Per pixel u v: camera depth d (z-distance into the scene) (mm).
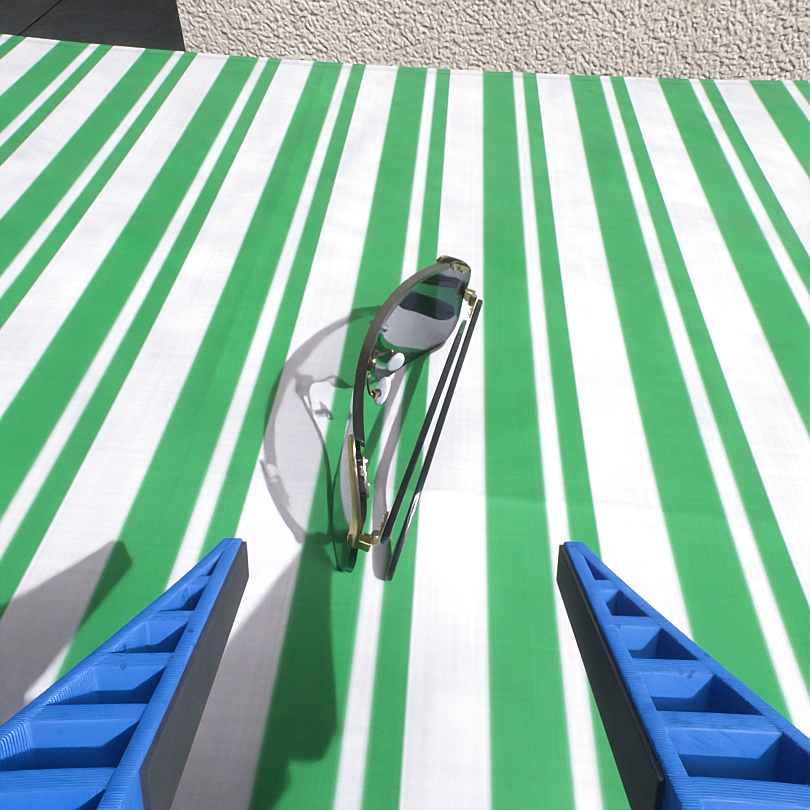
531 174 473
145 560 264
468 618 250
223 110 527
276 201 442
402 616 250
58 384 326
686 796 94
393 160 482
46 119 507
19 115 509
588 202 449
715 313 373
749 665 242
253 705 228
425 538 272
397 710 228
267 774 215
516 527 277
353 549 242
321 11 958
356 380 242
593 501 287
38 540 269
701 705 118
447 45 973
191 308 367
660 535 276
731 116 535
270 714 227
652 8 923
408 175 469
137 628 127
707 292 386
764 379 339
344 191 453
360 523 226
